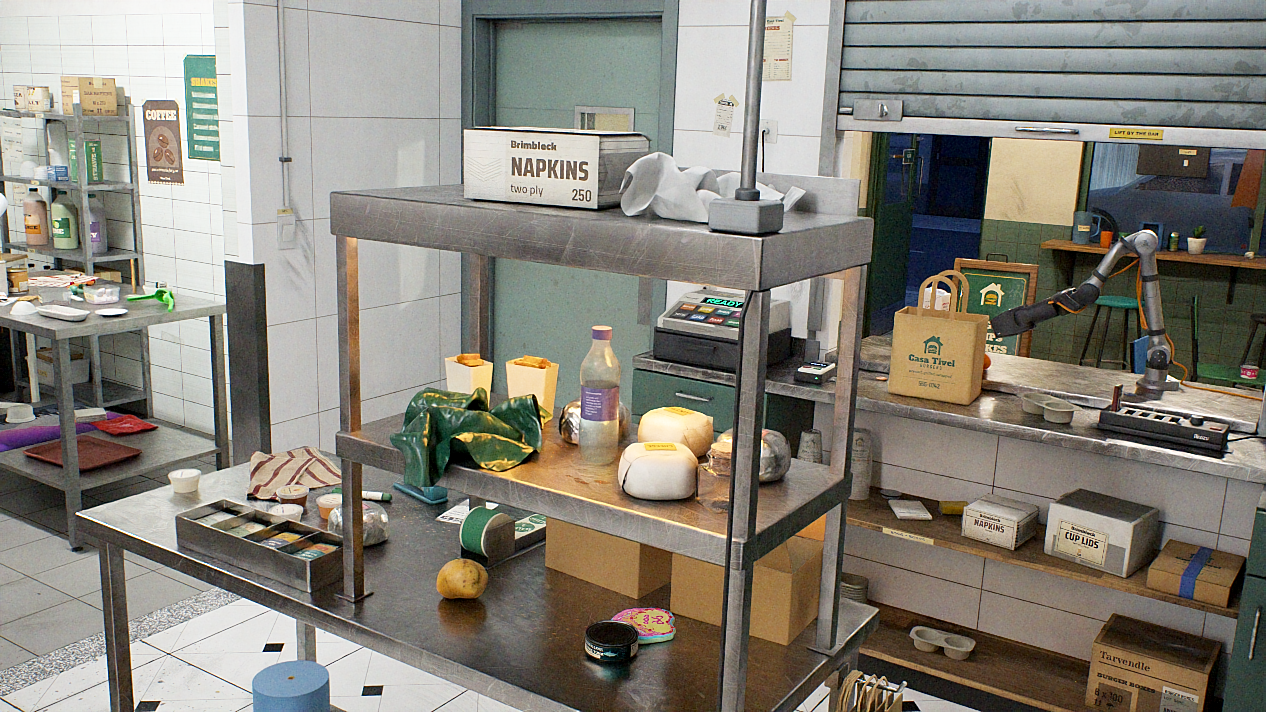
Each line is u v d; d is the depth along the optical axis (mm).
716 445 1572
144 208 5799
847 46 3560
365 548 2154
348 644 3650
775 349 3749
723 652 1491
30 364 5697
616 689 1670
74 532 4263
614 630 1792
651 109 4160
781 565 1795
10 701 3241
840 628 1894
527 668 1722
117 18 5657
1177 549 3168
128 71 5680
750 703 1645
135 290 4822
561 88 4367
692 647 1808
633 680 1698
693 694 1664
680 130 3979
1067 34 3184
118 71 5726
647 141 1737
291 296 3928
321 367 4094
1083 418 3209
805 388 3456
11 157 6413
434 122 4389
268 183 3773
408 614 1887
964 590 3682
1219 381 7280
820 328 3738
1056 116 3238
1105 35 3130
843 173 3688
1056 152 7595
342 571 2012
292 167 3846
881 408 3329
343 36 3945
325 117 3933
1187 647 3168
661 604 1960
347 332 1833
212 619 3787
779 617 1823
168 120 5566
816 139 3703
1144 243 3390
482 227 1620
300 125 3848
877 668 3548
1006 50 3287
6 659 3475
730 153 3886
